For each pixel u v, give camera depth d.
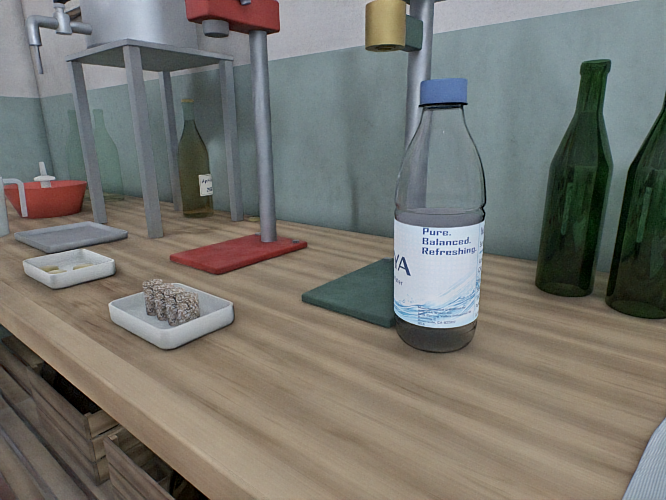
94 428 1.037
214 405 0.352
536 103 0.686
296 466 0.286
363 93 0.880
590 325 0.488
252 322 0.506
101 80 1.544
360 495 0.263
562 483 0.270
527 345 0.444
